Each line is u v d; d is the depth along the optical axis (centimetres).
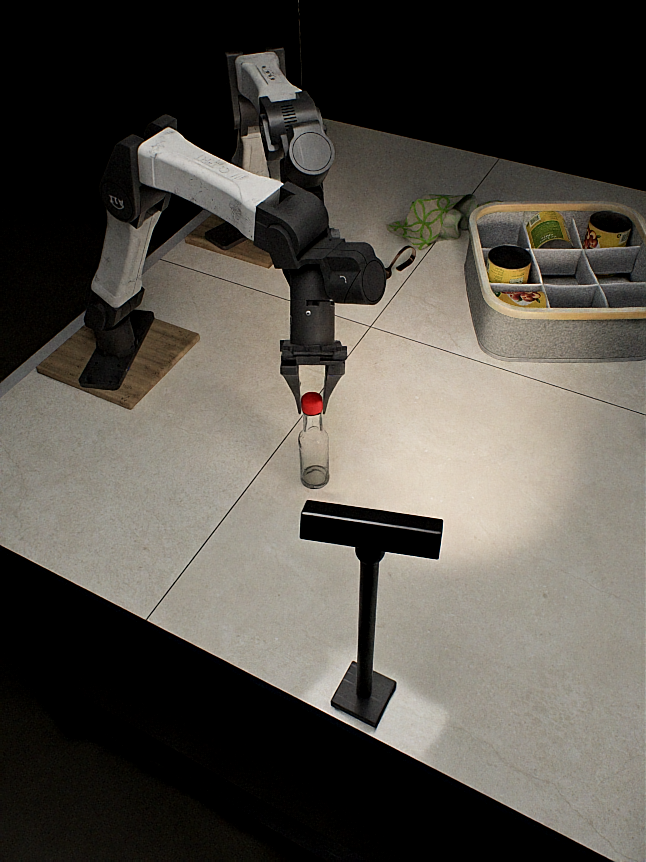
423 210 159.9
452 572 105.5
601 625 99.7
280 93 105.8
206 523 111.9
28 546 109.7
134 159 96.4
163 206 108.4
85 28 269.1
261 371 133.6
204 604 102.9
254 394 129.7
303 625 100.5
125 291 120.1
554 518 111.3
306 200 93.0
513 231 151.7
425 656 97.3
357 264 90.4
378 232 161.9
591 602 102.0
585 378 130.9
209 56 251.6
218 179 93.8
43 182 335.5
